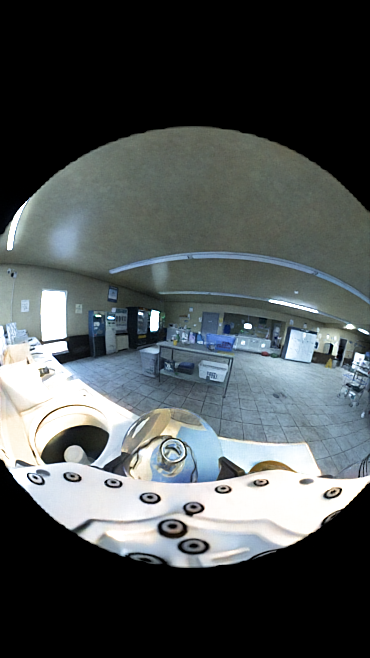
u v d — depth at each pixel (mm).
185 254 1776
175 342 2132
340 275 891
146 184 405
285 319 5417
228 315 8447
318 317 3981
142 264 2107
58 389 382
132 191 452
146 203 657
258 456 260
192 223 1023
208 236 1262
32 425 137
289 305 3536
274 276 2013
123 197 498
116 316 3843
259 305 5079
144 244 1473
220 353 1898
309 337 4722
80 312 2546
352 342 3855
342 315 2365
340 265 709
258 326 7949
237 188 432
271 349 5974
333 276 1040
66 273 1769
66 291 1962
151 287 4177
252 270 2039
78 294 2335
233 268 2141
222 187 455
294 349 5111
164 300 7005
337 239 387
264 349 6097
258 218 742
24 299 877
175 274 2842
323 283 1418
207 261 2019
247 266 1929
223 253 1602
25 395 172
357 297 998
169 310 7269
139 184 386
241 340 6401
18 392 138
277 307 4617
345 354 4211
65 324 2155
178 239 1379
